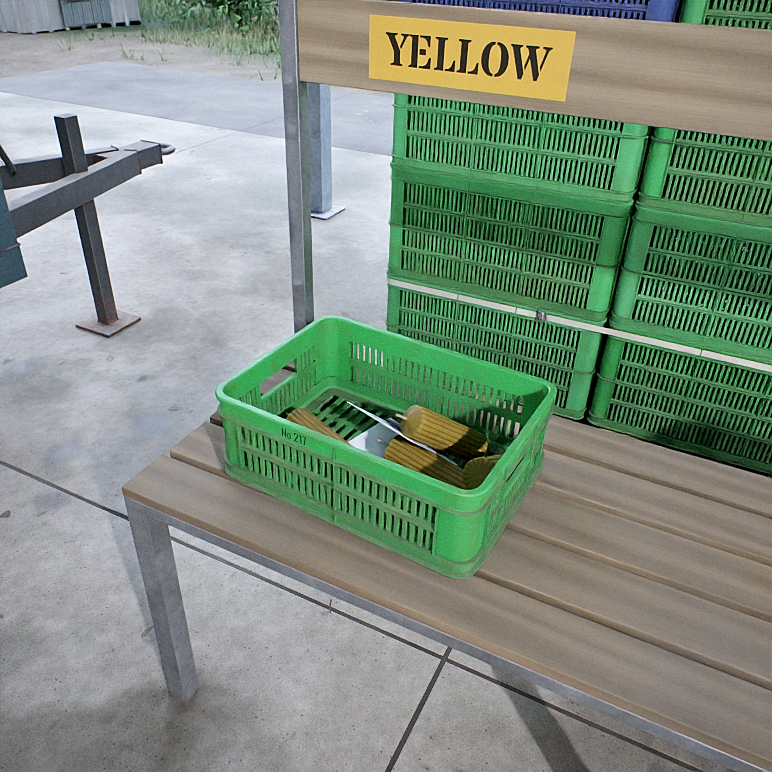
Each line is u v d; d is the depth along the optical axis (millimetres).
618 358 1758
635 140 1500
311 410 1193
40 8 9199
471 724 1295
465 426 1061
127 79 6478
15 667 1366
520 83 962
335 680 1362
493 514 901
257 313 2643
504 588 901
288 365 1344
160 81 6444
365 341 1171
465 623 854
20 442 1952
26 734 1254
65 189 2106
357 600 910
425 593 891
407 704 1325
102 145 4553
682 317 1640
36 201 1981
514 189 1665
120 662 1382
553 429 1195
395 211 1832
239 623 1467
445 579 911
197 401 2144
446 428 1017
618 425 1849
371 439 1128
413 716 1307
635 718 781
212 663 1386
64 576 1558
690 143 1455
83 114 5263
